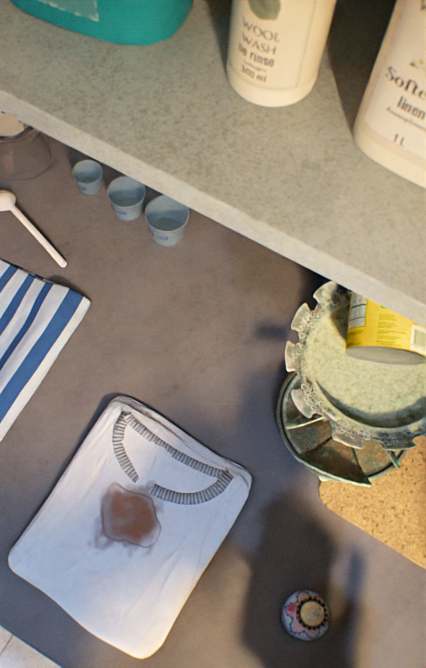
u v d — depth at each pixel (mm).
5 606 774
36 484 831
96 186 1013
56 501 812
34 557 784
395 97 439
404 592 796
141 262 963
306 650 766
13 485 829
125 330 919
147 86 520
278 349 916
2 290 930
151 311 932
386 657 767
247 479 834
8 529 808
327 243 468
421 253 468
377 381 690
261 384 895
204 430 866
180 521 807
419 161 468
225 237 985
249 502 832
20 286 935
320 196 484
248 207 478
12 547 800
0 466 838
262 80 491
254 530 818
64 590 771
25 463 841
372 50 544
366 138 485
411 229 475
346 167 495
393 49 417
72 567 781
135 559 788
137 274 955
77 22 525
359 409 678
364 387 687
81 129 501
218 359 907
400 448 637
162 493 818
